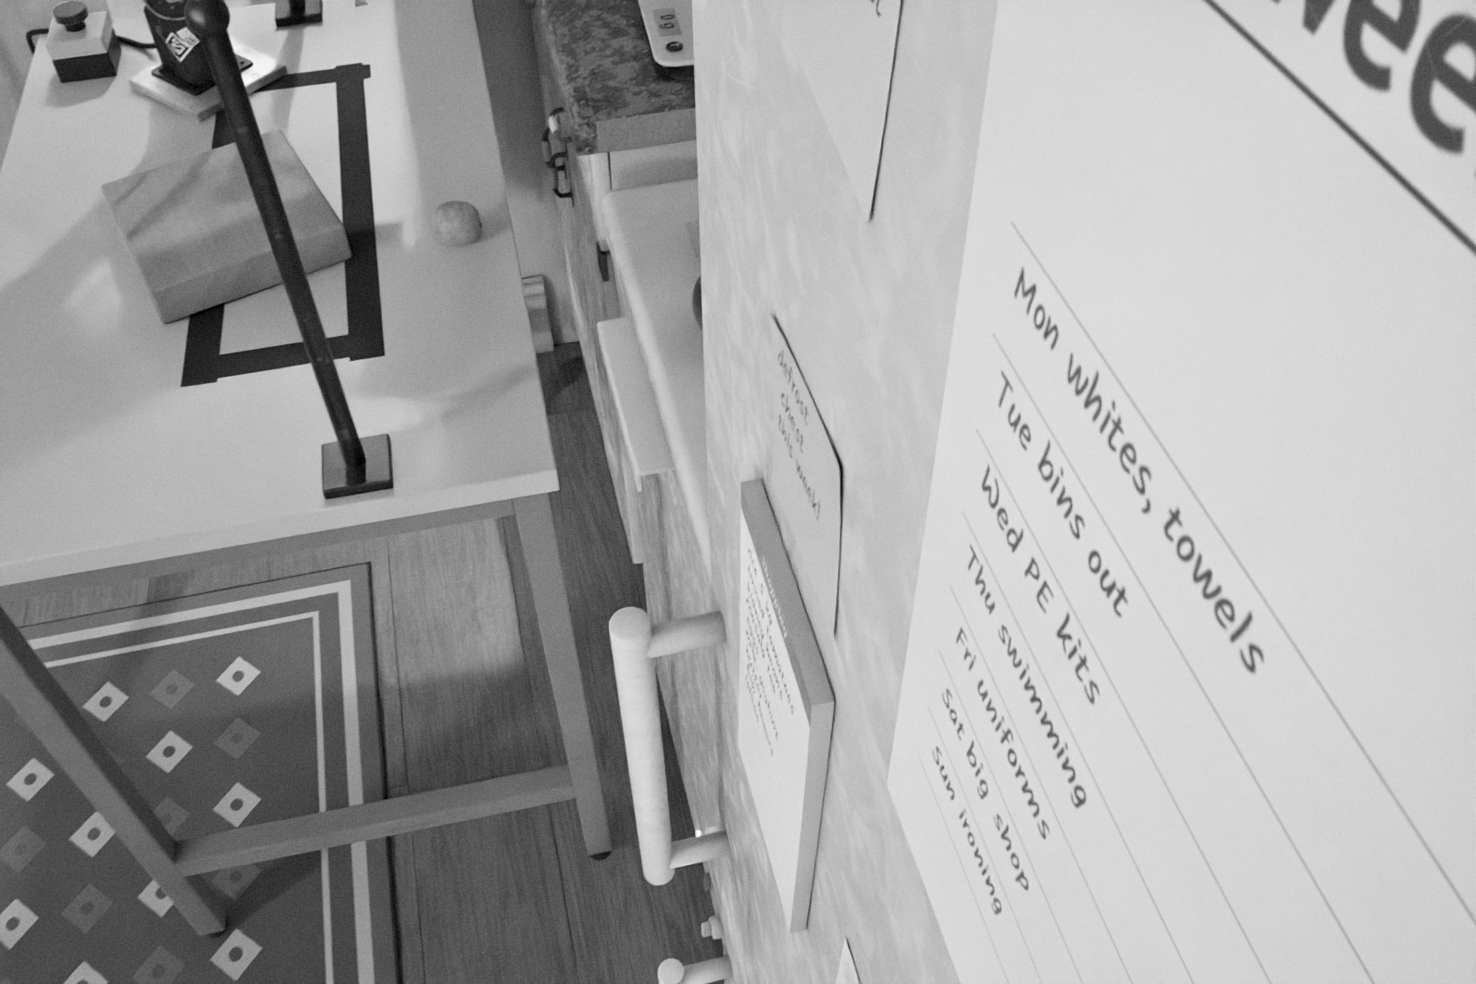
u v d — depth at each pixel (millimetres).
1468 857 127
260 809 1780
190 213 1307
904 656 331
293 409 1186
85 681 1919
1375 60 119
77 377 1216
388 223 1373
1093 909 231
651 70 1363
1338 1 123
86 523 1095
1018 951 279
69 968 1629
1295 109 132
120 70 1585
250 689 1910
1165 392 171
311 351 1016
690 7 1417
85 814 1773
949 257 244
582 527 2126
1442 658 126
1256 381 149
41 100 1541
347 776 1814
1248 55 139
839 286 327
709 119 460
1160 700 189
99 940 1654
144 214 1307
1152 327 171
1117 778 210
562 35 1412
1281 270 140
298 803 1786
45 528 1091
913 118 250
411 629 1990
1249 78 139
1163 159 160
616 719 1883
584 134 1306
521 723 1879
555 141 1879
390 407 1188
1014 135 203
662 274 1230
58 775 1814
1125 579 193
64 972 1625
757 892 764
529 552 1225
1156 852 200
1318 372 137
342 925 1670
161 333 1257
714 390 567
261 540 1116
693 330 1177
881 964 434
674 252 1253
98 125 1503
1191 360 163
